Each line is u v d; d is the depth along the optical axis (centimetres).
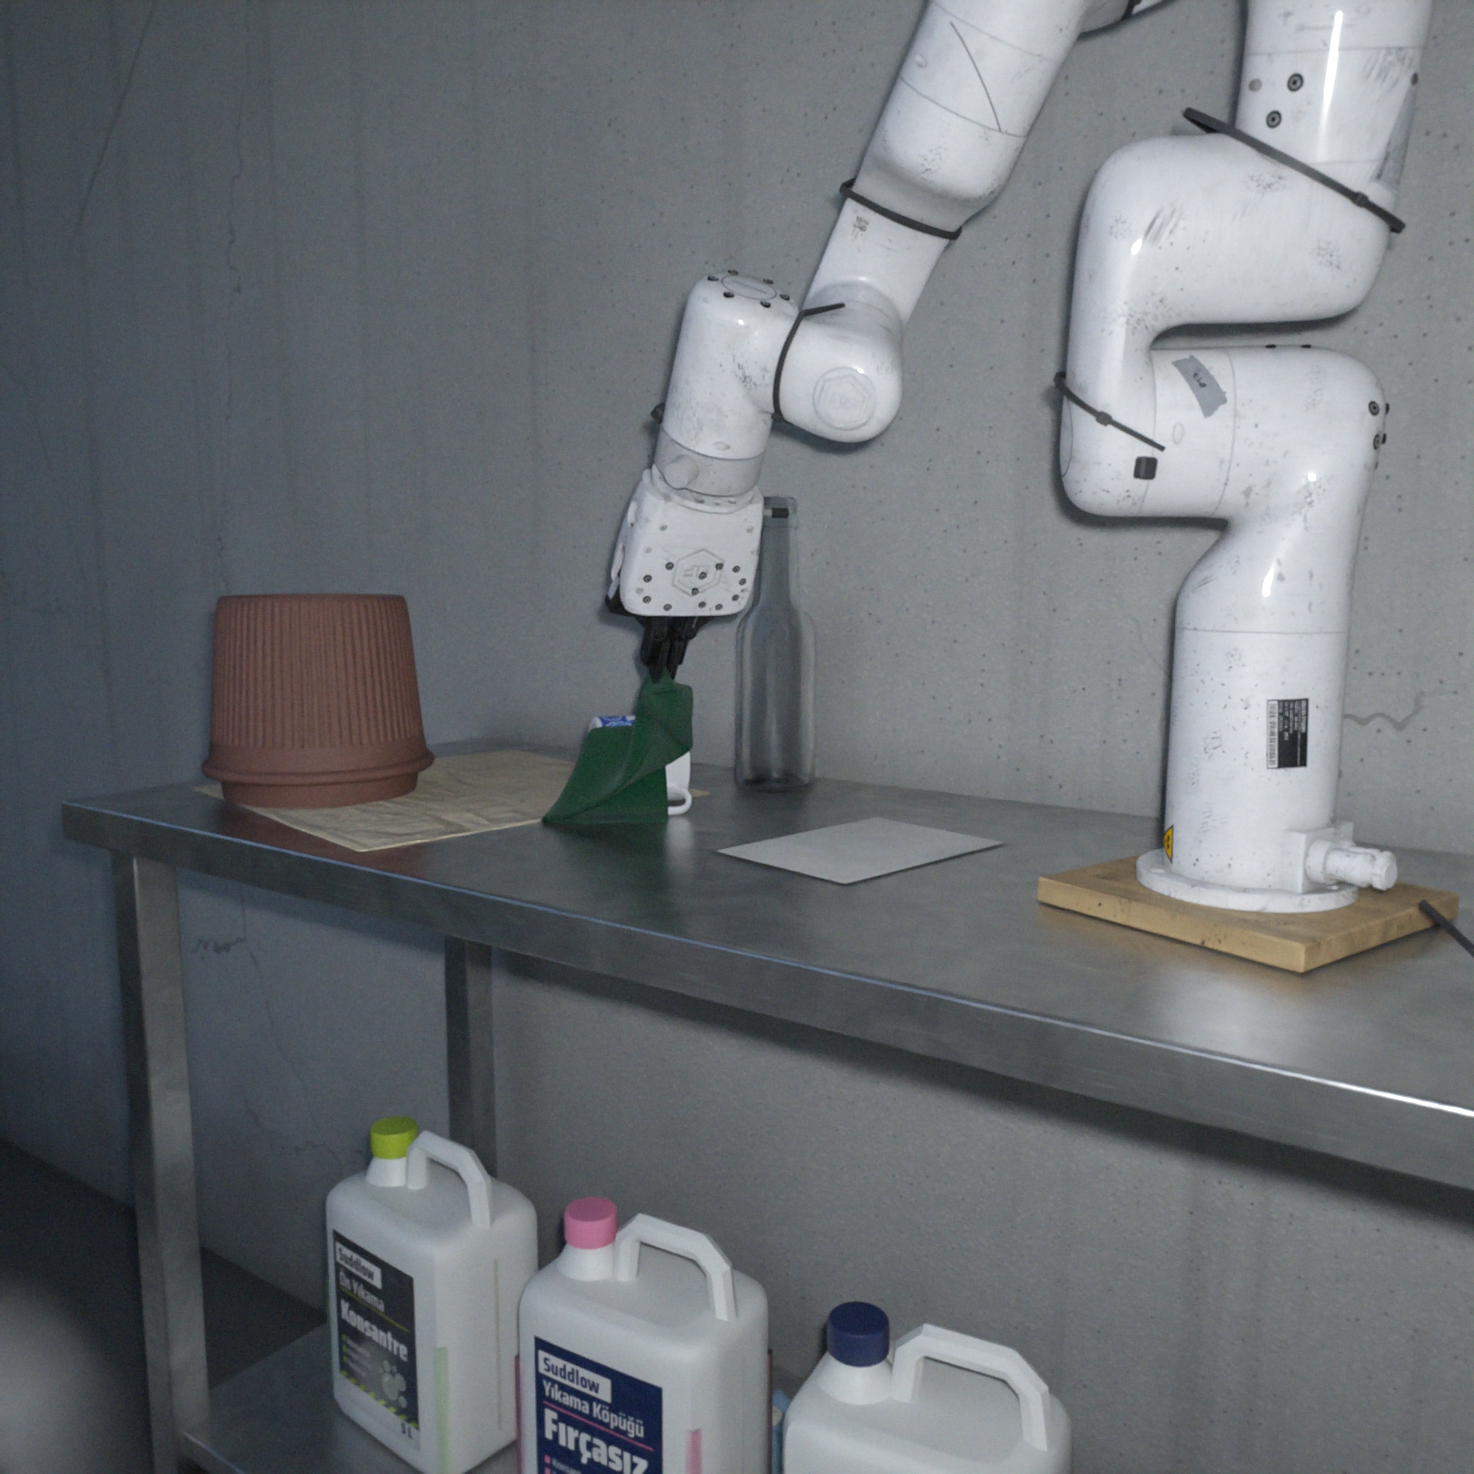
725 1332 97.9
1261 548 69.4
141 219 177.7
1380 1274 99.2
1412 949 69.2
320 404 160.2
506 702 147.4
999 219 106.7
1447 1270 96.4
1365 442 67.8
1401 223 64.5
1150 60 98.3
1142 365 68.3
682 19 122.4
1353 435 67.5
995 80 69.2
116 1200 215.5
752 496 90.1
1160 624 103.0
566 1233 104.9
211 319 171.1
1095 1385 114.5
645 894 79.8
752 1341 100.8
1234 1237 105.5
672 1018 138.4
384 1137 119.2
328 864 88.8
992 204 106.9
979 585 111.7
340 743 105.6
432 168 144.0
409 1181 118.7
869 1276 127.4
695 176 123.7
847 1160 127.3
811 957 67.3
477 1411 113.2
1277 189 63.1
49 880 215.9
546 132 133.8
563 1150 150.9
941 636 114.4
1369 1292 99.9
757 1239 135.2
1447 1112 49.5
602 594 137.0
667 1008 138.7
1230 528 73.4
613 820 100.9
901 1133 123.2
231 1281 191.6
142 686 191.9
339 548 161.4
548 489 139.7
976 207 78.1
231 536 174.4
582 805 100.0
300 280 159.6
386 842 93.6
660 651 97.9
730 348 80.3
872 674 119.0
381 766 107.8
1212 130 68.8
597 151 130.2
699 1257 99.2
